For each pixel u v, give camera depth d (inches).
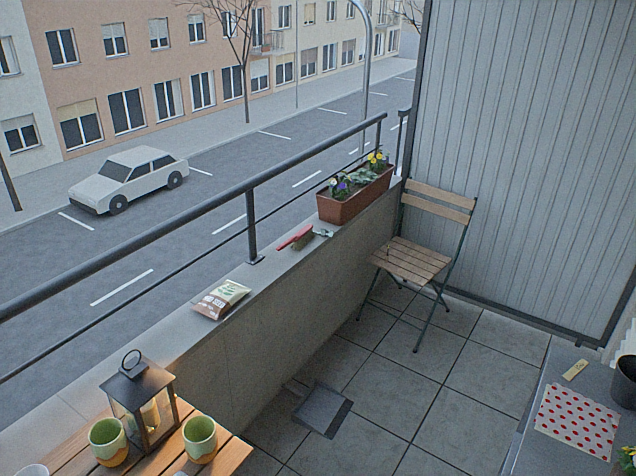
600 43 74.52
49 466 44.21
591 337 97.46
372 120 98.44
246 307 68.32
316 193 87.35
